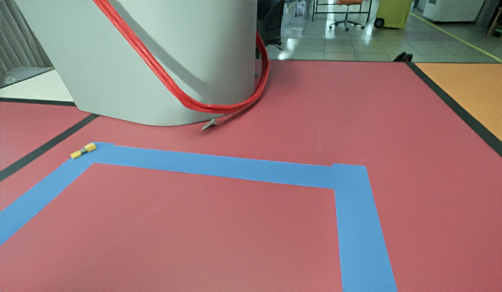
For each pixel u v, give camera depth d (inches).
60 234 9.25
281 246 8.60
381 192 10.53
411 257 8.14
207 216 9.75
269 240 8.80
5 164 12.88
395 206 9.89
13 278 7.97
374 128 14.77
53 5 13.13
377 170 11.69
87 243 8.90
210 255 8.39
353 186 10.86
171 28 12.37
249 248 8.57
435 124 14.94
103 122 16.33
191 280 7.72
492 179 11.00
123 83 14.41
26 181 11.75
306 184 11.04
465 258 8.08
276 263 8.10
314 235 8.92
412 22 225.60
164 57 13.11
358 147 13.24
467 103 17.07
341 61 25.71
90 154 13.38
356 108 16.95
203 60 13.79
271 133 14.63
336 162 12.26
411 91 19.01
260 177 11.51
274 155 12.88
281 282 7.59
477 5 200.60
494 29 188.11
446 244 8.49
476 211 9.60
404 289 7.34
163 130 15.27
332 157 12.60
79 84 16.10
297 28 218.98
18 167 12.64
